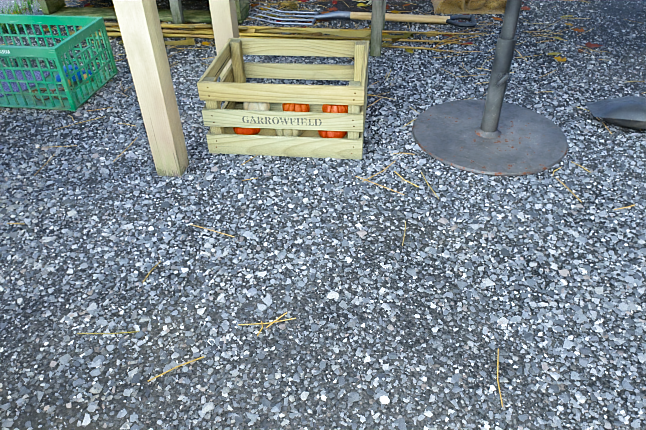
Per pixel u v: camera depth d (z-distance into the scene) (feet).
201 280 3.642
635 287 3.523
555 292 3.489
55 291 3.590
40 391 2.944
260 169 4.767
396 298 3.462
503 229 4.016
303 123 4.669
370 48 6.805
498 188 4.432
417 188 4.488
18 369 3.088
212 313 3.407
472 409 2.830
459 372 3.017
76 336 3.276
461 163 4.700
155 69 4.032
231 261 3.799
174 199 4.423
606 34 7.413
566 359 3.075
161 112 4.265
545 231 3.987
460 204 4.296
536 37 7.327
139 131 5.364
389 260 3.777
